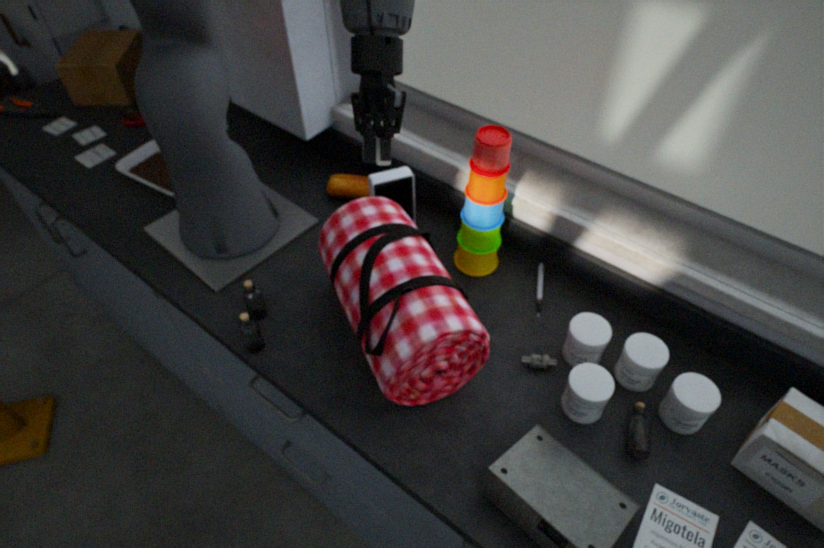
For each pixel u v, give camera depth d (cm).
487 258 123.5
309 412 105.8
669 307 112.9
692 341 114.4
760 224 107.4
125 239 134.6
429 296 95.3
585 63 110.3
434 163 131.6
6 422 188.5
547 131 125.7
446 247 132.7
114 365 217.6
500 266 128.5
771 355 104.3
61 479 187.5
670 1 94.2
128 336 226.8
